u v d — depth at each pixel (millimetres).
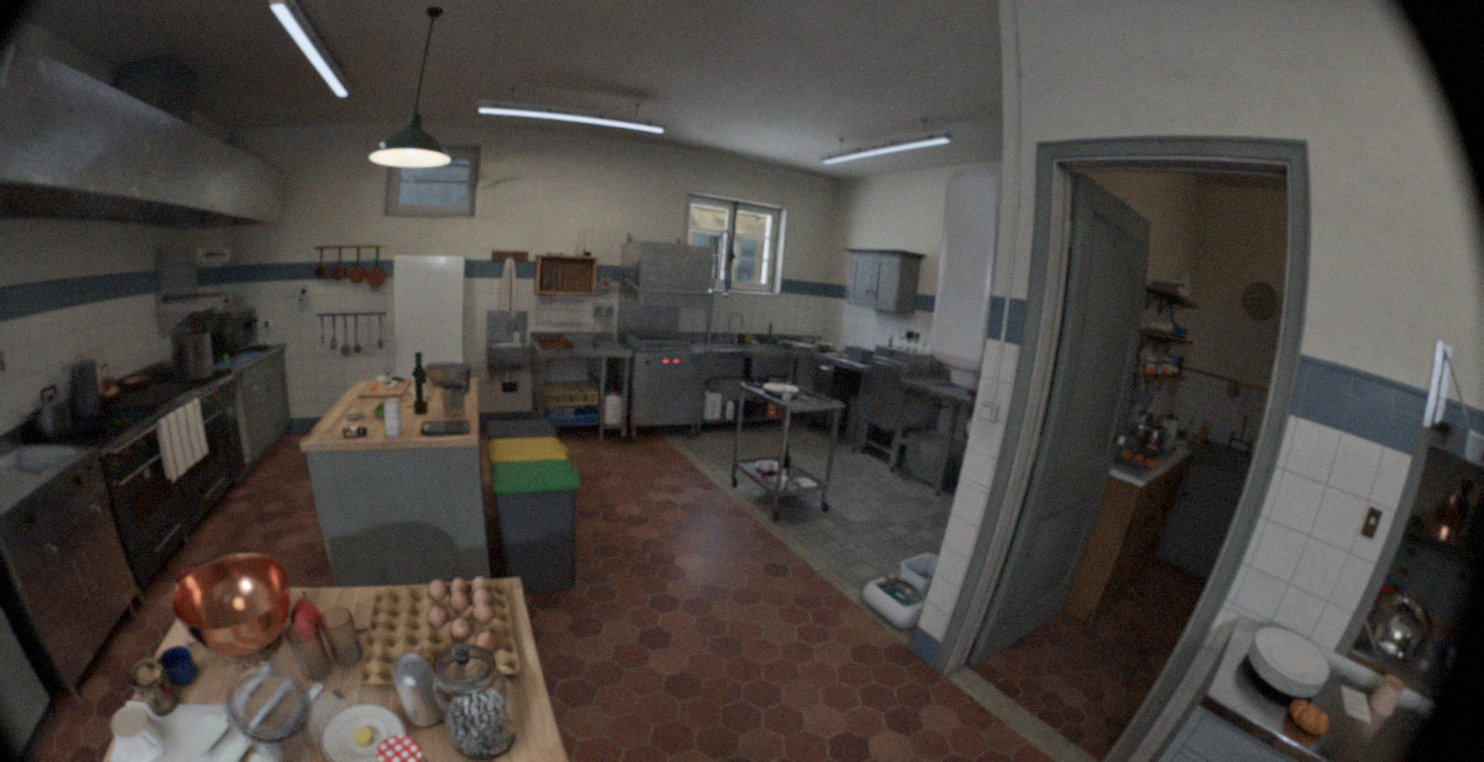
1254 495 855
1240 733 518
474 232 4349
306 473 3177
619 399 4742
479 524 2067
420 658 643
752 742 1573
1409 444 404
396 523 1896
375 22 1865
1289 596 701
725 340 5747
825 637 2214
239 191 2254
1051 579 2065
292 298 3682
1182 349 2913
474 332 4570
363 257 3929
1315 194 625
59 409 1053
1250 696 555
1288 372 769
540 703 731
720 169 5252
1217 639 889
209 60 1634
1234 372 2562
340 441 1730
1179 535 2581
